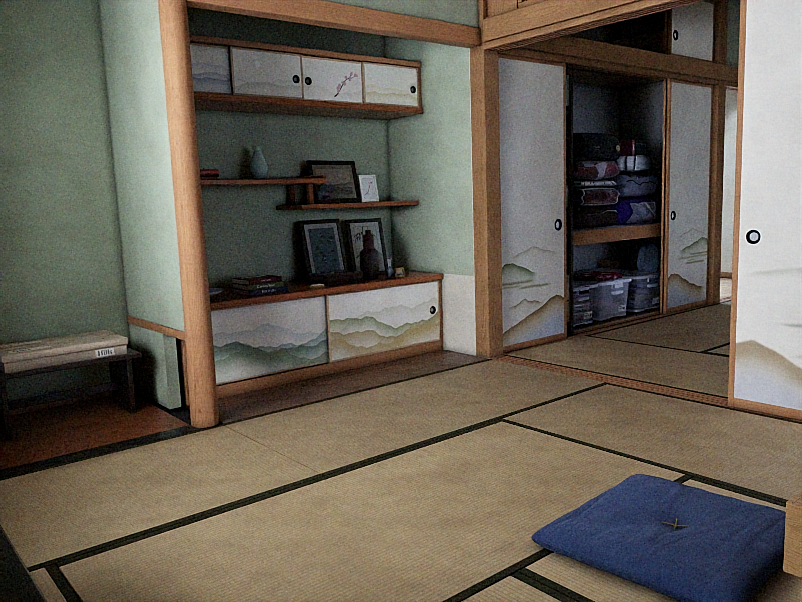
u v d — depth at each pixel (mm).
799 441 2834
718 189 6132
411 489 2508
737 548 1873
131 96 3507
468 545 2089
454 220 4582
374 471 2688
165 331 3520
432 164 4679
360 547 2101
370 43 4837
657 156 6482
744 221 3171
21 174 3555
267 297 3898
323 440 3060
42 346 3346
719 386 3664
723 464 2628
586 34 6301
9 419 3209
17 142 3531
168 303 3458
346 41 4713
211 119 4166
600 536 1971
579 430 3065
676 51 5605
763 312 3155
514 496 2417
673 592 1751
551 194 4786
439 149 4610
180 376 3703
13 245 3561
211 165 4192
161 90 3210
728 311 5877
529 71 4537
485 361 4417
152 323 3649
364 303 4358
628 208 5698
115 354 3468
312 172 4514
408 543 2114
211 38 3725
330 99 4266
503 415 3314
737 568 1782
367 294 4367
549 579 1887
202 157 4152
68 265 3735
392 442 3003
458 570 1950
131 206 3695
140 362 3883
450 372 4171
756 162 3100
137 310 3818
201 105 3931
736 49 6139
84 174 3744
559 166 4813
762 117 3058
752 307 3190
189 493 2545
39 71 3565
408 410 3450
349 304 4287
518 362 4357
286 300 4029
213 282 4266
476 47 4254
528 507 2328
